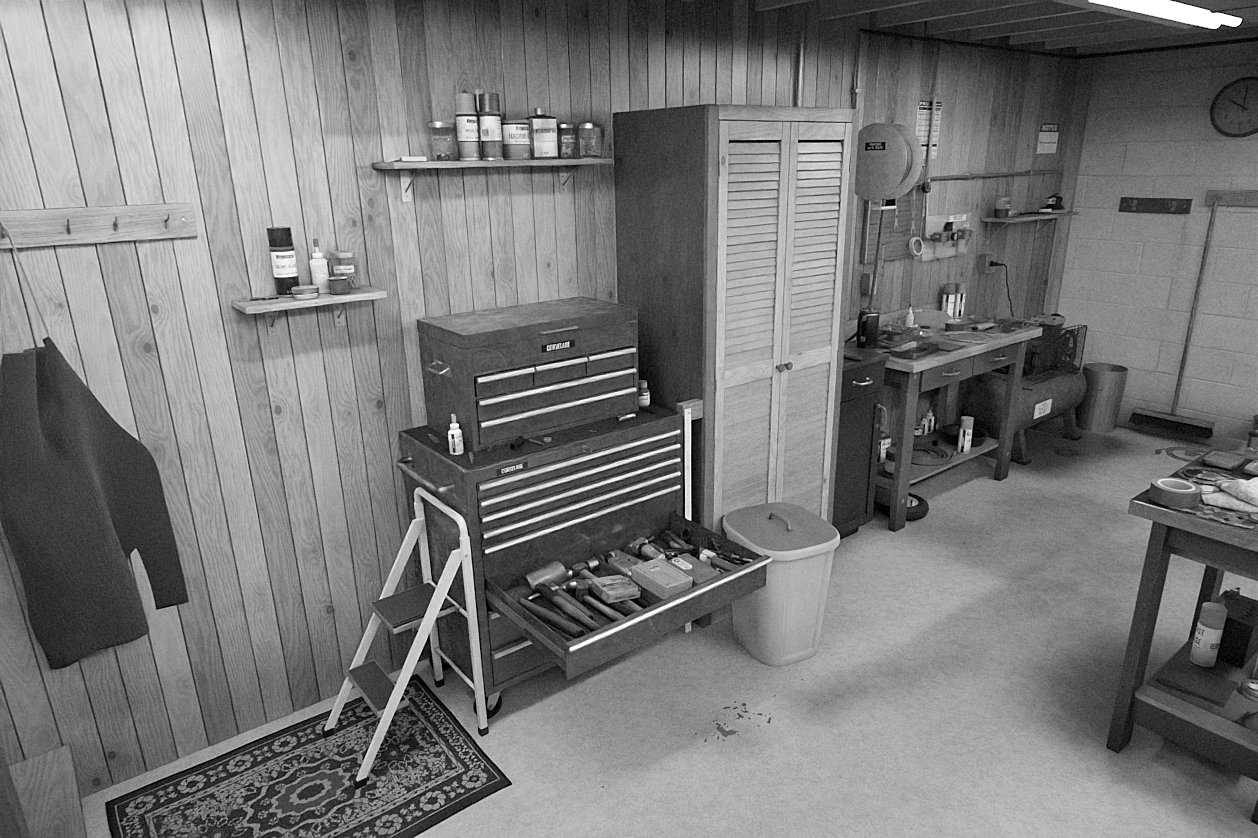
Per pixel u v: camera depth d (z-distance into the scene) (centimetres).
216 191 222.8
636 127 287.4
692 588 240.1
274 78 225.0
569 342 261.4
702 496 301.9
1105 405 524.1
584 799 235.2
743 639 305.3
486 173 271.4
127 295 215.6
